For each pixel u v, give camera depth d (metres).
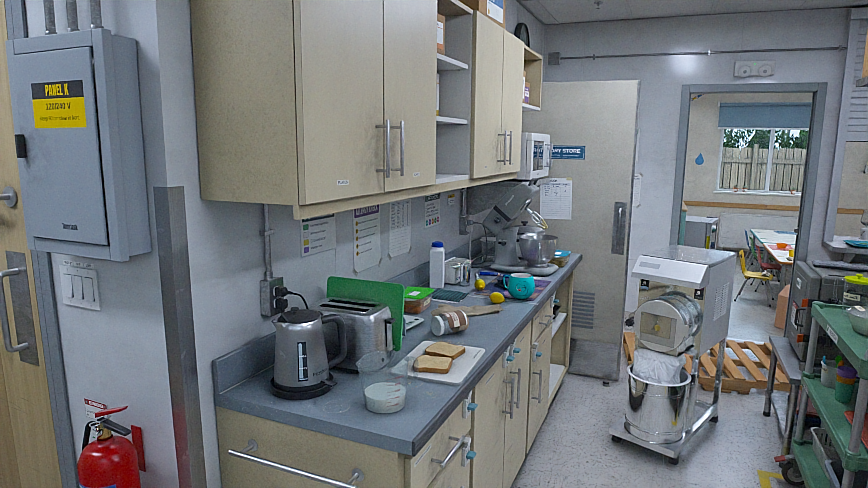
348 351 1.696
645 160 4.688
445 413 1.495
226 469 1.593
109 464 1.430
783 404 3.144
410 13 1.762
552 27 4.811
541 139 3.352
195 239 1.464
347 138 1.485
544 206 3.830
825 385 2.478
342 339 1.638
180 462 1.515
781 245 6.183
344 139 1.472
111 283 1.511
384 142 1.674
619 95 3.526
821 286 2.779
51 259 1.602
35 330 1.673
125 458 1.463
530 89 3.575
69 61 1.282
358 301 1.811
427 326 2.160
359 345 1.681
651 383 2.792
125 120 1.321
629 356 4.150
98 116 1.283
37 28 1.471
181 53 1.372
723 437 3.091
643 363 2.913
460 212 3.289
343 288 1.933
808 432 2.828
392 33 1.665
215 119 1.402
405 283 2.615
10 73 1.389
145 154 1.381
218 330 1.566
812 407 2.977
